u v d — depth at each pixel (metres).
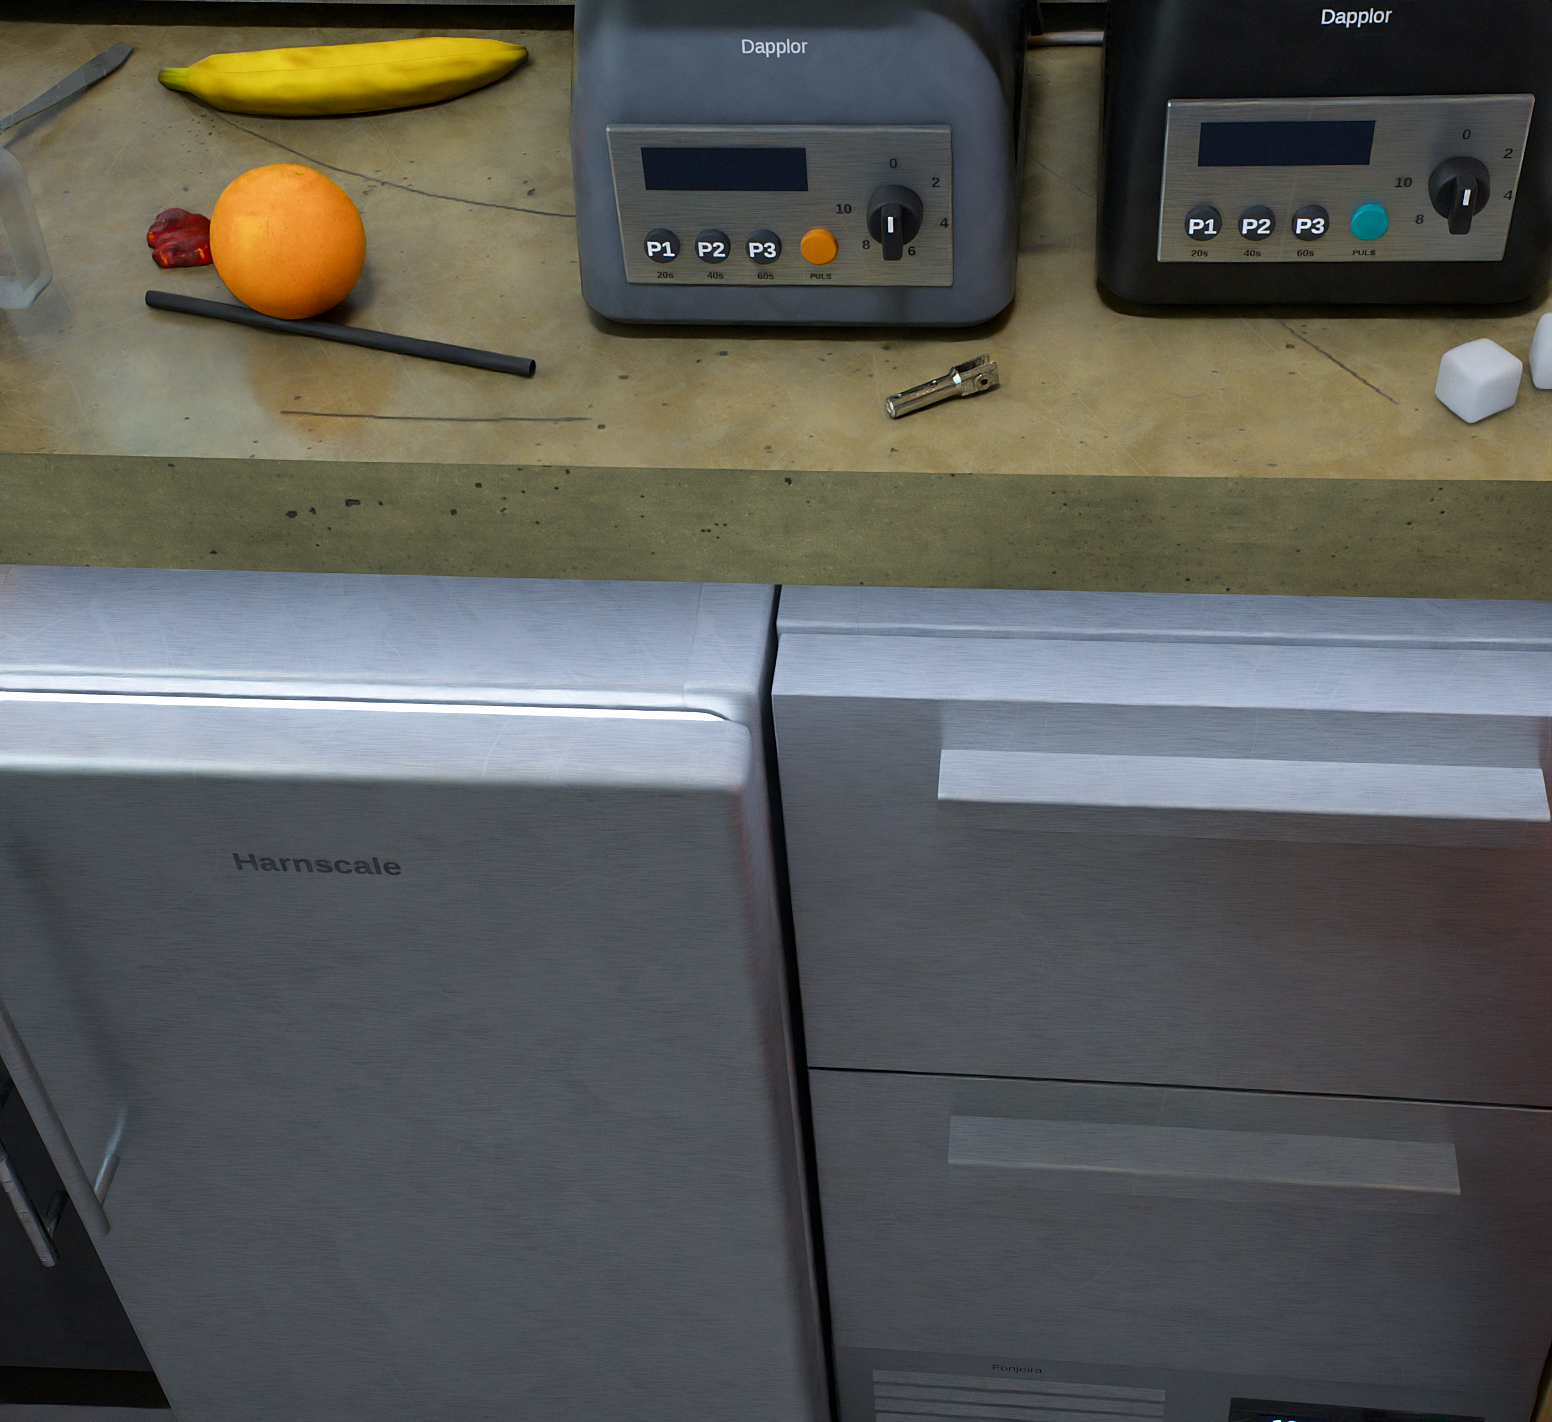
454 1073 1.339
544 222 1.211
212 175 1.260
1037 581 1.088
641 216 1.078
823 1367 1.663
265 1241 1.487
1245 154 1.047
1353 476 1.028
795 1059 1.414
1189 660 1.185
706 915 1.216
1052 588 1.090
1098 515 1.056
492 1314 1.525
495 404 1.103
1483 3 1.002
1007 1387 1.656
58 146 1.288
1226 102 1.031
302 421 1.101
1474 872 1.229
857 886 1.287
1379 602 1.203
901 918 1.303
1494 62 1.016
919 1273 1.562
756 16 1.017
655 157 1.054
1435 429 1.048
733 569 1.101
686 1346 1.530
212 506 1.106
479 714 1.191
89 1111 1.401
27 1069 1.302
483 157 1.259
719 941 1.230
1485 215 1.058
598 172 1.072
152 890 1.246
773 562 1.096
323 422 1.100
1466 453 1.035
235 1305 1.547
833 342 1.123
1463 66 1.018
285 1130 1.396
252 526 1.113
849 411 1.083
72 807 1.203
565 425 1.088
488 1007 1.291
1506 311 1.107
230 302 1.174
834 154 1.044
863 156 1.044
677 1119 1.350
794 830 1.259
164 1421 1.847
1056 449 1.054
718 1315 1.499
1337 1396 1.622
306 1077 1.356
